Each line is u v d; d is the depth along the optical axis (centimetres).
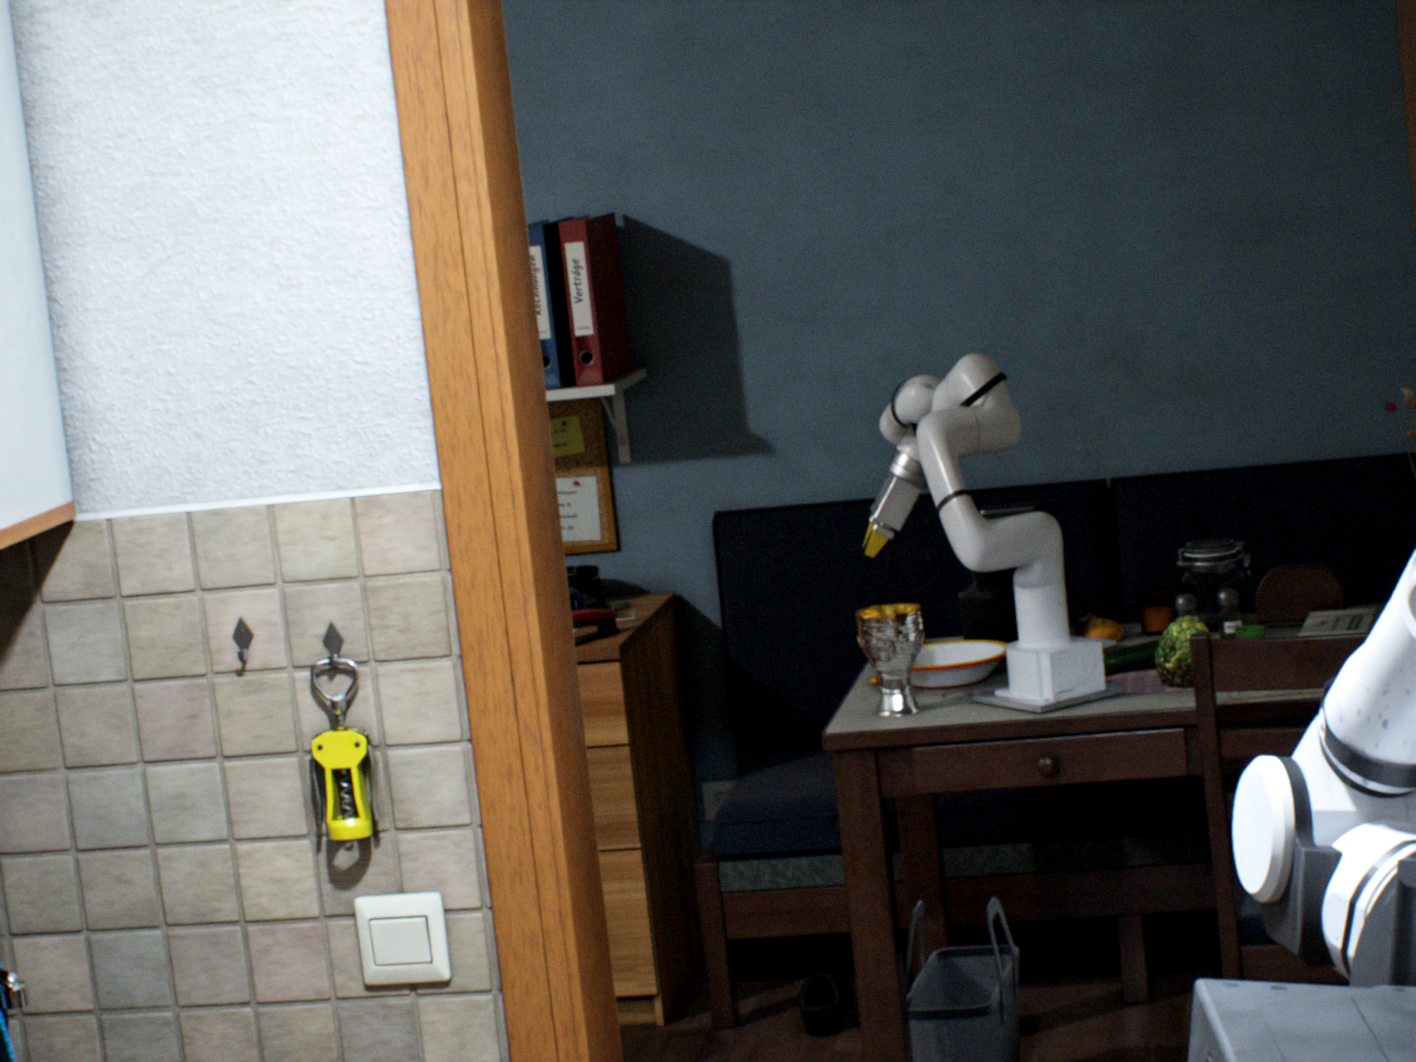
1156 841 591.1
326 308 283.1
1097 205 637.0
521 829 285.6
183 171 283.5
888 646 508.2
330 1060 293.0
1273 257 632.6
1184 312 637.2
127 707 291.3
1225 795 468.6
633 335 656.8
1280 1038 127.6
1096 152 635.5
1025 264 641.1
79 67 283.7
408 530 284.3
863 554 642.7
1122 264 637.9
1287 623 549.1
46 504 282.4
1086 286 639.7
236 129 282.1
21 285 280.7
